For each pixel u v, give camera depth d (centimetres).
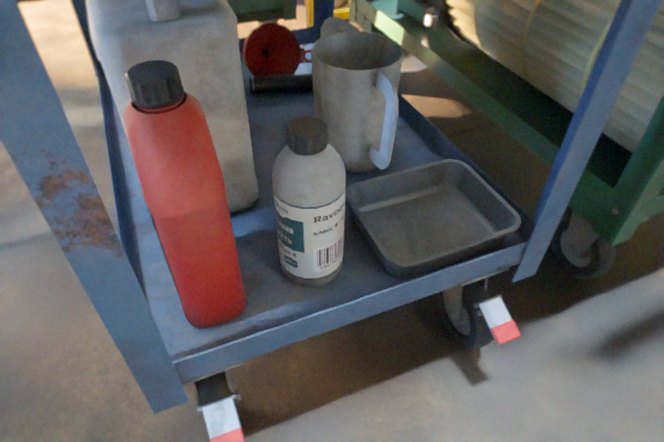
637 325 67.4
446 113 108.1
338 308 45.4
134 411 58.2
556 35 64.6
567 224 71.3
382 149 58.1
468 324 62.1
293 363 62.9
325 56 61.9
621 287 72.3
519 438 56.0
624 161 67.0
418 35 97.8
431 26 98.3
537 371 62.2
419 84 117.9
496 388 60.5
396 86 58.3
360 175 64.4
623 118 59.4
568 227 71.3
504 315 56.7
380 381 61.2
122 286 32.6
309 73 79.9
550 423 57.4
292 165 41.0
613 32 39.1
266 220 58.0
